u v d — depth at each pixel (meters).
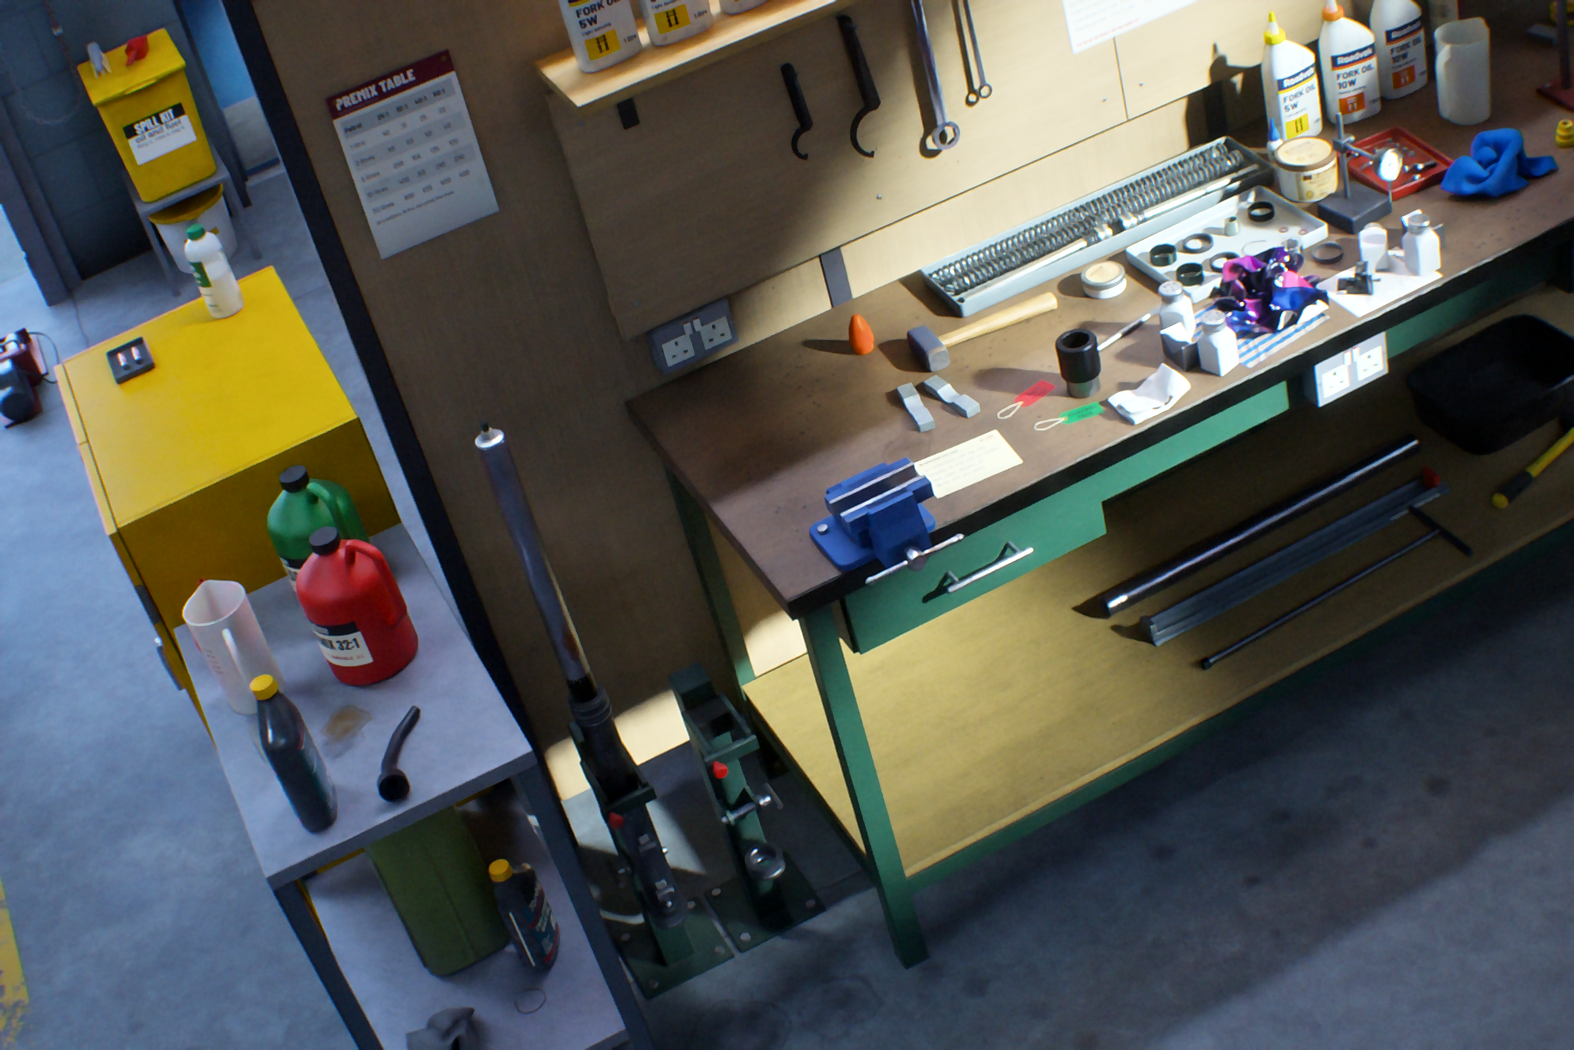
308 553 3.594
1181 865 3.965
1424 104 4.089
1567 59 3.962
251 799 3.357
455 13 3.444
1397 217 3.805
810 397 3.774
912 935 3.889
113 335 6.552
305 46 3.366
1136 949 3.836
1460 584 4.074
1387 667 4.233
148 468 3.807
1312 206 3.893
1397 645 4.273
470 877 3.767
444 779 3.294
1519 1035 3.487
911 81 3.806
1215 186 3.976
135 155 6.405
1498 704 4.082
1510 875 3.755
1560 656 4.139
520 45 3.517
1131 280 3.834
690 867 4.250
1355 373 3.661
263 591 3.787
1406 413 4.477
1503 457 4.296
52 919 4.536
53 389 6.377
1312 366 3.585
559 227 3.705
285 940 4.336
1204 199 3.941
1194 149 4.140
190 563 3.769
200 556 3.771
